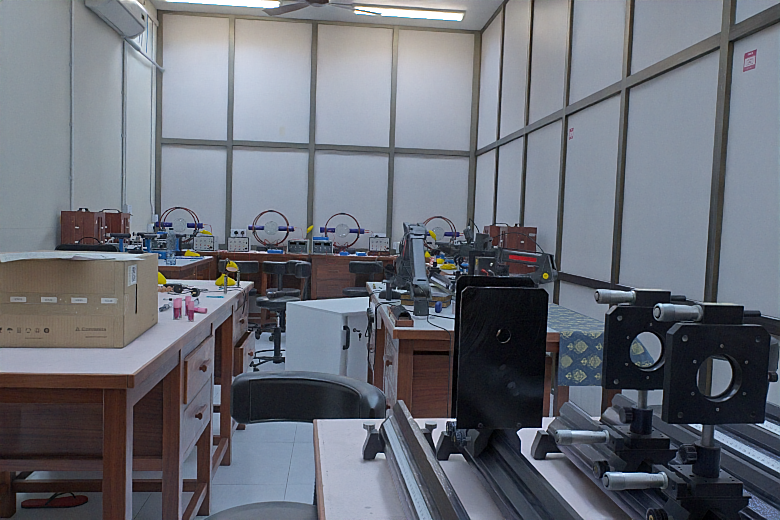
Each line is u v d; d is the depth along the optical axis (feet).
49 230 15.788
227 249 23.702
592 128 14.558
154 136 24.788
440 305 9.196
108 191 19.870
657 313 2.220
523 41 20.129
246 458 11.310
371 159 25.849
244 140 25.244
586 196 14.790
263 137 25.387
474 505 2.912
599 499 3.024
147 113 23.774
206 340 8.462
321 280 24.038
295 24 25.221
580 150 15.228
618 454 2.696
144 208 23.738
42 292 5.902
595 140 14.372
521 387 3.026
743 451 3.215
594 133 14.438
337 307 14.738
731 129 9.464
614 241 13.065
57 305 5.927
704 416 2.243
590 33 14.829
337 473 3.226
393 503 2.903
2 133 13.418
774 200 8.500
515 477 2.683
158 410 7.187
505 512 2.556
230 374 10.847
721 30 9.634
